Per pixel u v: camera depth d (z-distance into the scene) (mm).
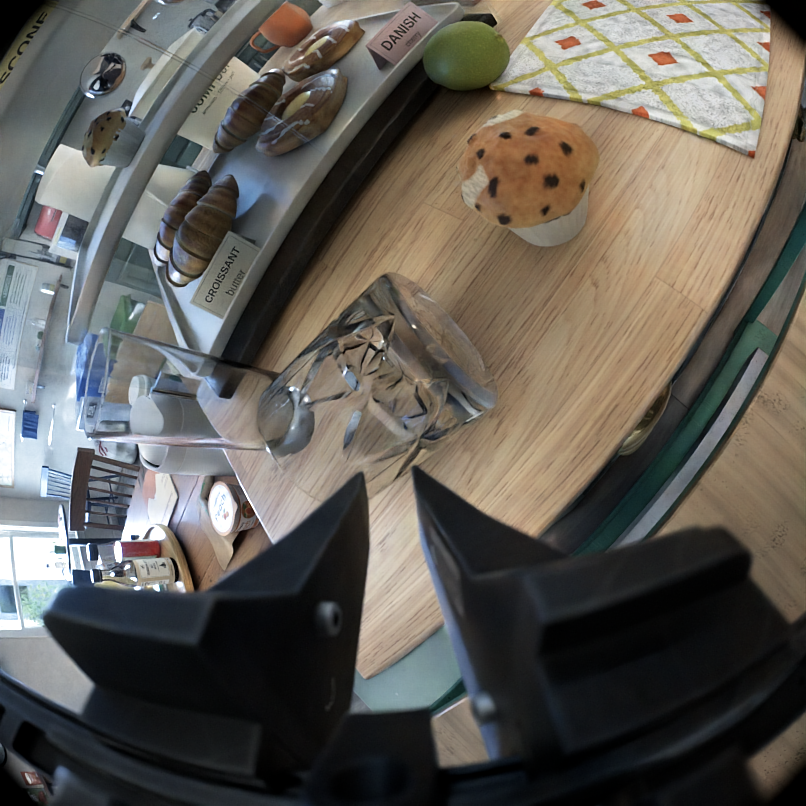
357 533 87
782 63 90
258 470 322
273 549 66
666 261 163
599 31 179
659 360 163
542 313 201
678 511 188
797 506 140
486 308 221
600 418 178
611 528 803
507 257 217
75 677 1649
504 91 230
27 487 2426
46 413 2295
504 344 212
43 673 1443
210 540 675
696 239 153
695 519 181
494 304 218
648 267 169
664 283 164
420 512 89
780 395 156
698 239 152
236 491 564
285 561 61
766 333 625
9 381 1889
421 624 216
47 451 2458
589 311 186
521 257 212
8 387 1902
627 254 176
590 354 184
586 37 186
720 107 132
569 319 192
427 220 254
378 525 244
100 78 97
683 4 128
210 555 679
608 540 802
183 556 712
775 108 108
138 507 954
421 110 275
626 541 696
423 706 679
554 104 206
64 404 2396
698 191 151
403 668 723
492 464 207
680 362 168
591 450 178
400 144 282
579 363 187
